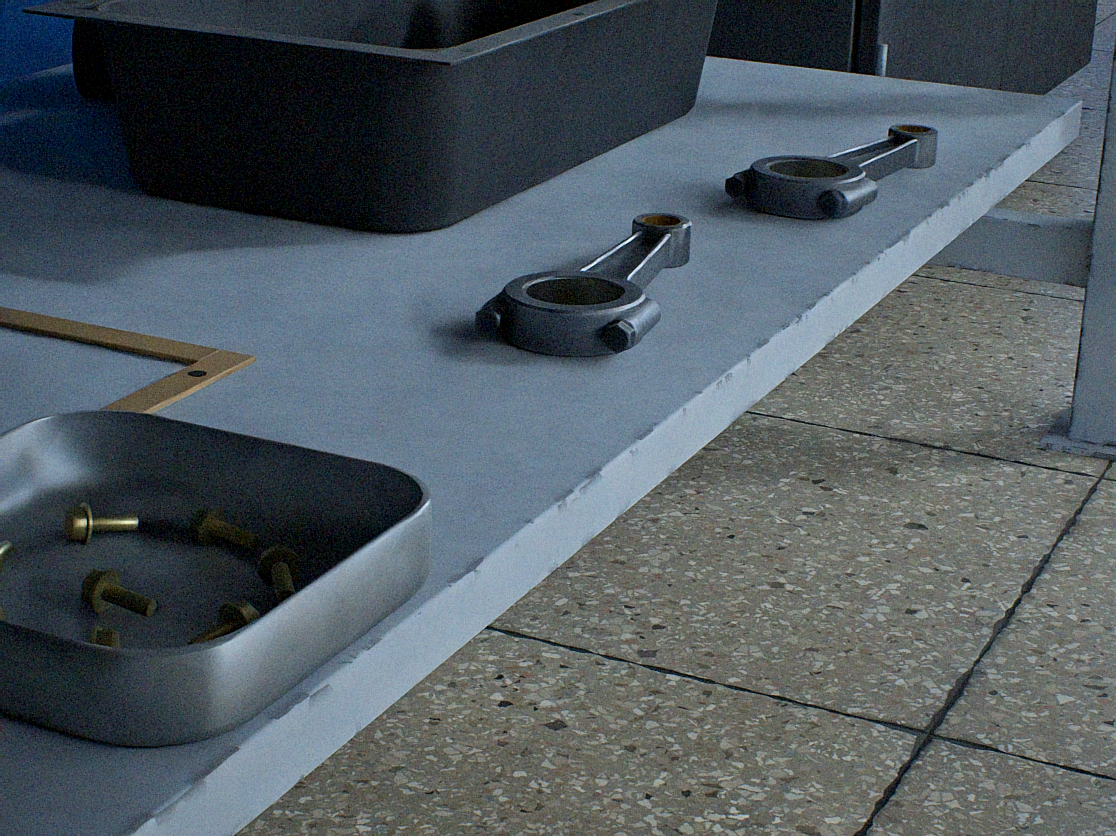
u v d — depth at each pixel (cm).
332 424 79.2
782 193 109.0
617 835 98.1
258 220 105.7
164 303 92.5
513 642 116.5
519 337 87.9
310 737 59.6
